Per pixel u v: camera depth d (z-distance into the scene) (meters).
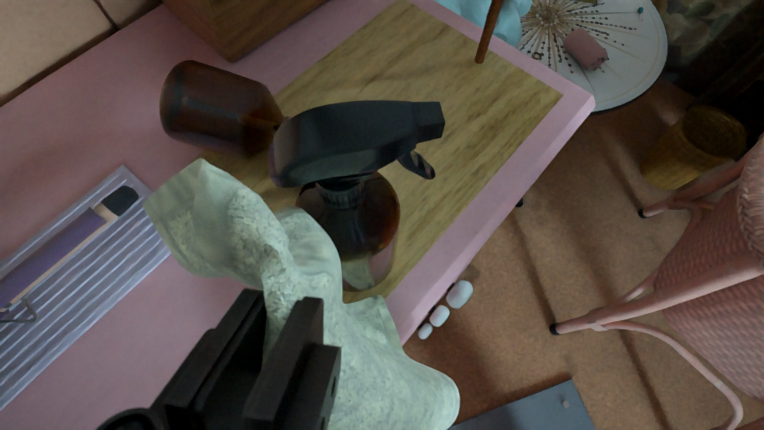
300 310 0.100
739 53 1.240
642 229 1.217
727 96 1.096
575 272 1.159
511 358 1.061
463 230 0.375
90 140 0.412
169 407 0.074
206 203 0.108
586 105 0.440
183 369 0.090
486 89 0.444
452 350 1.068
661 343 1.079
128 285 0.347
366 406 0.160
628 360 1.060
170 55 0.462
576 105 0.437
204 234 0.111
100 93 0.438
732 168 0.864
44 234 0.365
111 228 0.369
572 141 1.348
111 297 0.342
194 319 0.339
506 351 1.068
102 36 0.486
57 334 0.329
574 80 0.842
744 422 0.998
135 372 0.321
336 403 0.142
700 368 0.787
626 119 1.389
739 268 0.534
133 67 0.454
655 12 0.933
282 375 0.081
